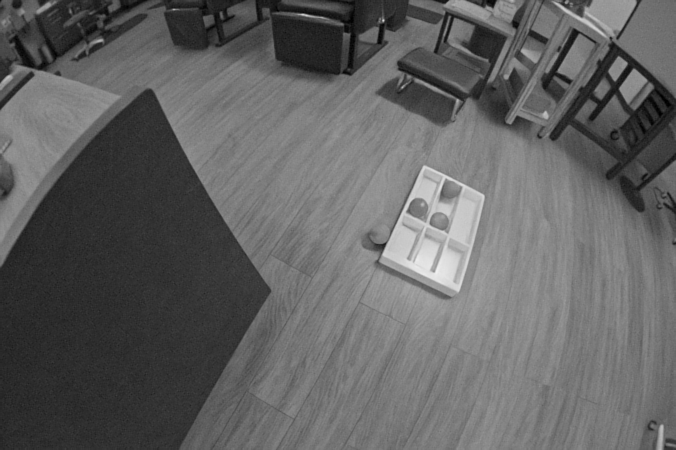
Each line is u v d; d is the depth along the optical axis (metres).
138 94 0.205
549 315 0.920
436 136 1.311
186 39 1.574
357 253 1.000
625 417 0.673
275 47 1.404
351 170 1.168
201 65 1.564
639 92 1.755
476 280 0.978
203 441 0.660
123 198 0.246
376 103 1.396
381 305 0.920
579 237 1.107
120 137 0.209
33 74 0.337
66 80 0.295
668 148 1.070
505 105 1.543
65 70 1.812
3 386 0.108
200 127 1.259
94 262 0.231
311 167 1.163
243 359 0.806
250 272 0.688
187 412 0.617
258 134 1.242
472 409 0.761
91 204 0.205
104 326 0.269
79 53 1.827
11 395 0.117
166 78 1.502
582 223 1.151
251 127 1.264
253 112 1.317
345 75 1.513
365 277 0.962
